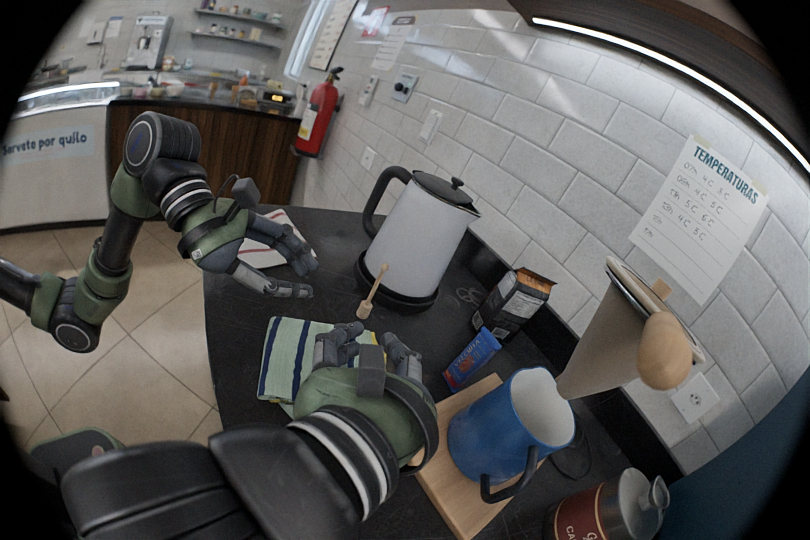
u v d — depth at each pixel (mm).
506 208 670
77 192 875
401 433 127
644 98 366
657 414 387
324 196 1511
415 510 237
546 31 493
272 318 343
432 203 404
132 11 1125
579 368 215
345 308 441
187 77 2020
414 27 867
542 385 308
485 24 627
